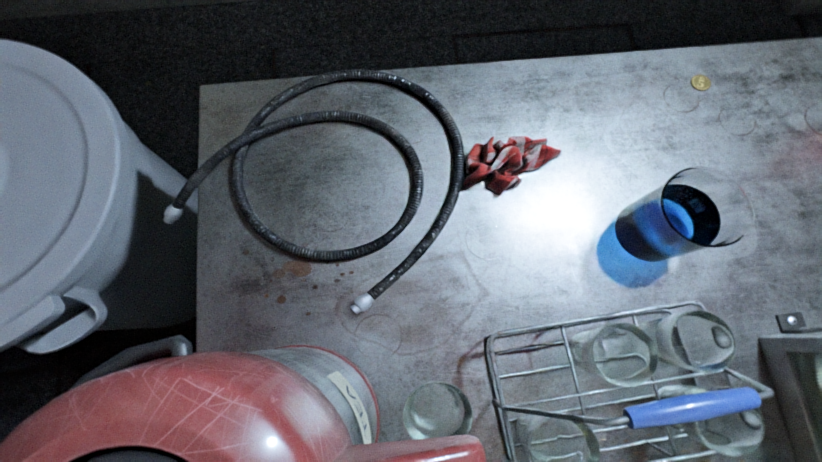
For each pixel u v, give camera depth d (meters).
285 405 0.201
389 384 0.462
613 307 0.487
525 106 0.553
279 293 0.486
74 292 0.707
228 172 0.524
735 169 0.534
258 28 1.589
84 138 0.710
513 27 1.607
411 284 0.491
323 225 0.508
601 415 0.456
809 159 0.539
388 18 1.608
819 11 1.627
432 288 0.490
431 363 0.468
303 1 1.624
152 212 0.852
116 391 0.185
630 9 1.634
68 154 0.705
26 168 0.698
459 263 0.498
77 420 0.177
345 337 0.474
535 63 0.570
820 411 0.432
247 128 0.525
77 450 0.172
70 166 0.700
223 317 0.478
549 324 0.428
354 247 0.492
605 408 0.458
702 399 0.301
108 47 1.560
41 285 0.642
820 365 0.444
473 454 0.209
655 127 0.548
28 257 0.659
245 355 0.246
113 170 0.692
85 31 1.577
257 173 0.524
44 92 0.735
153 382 0.187
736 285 0.495
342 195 0.518
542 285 0.492
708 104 0.558
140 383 0.187
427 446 0.214
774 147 0.542
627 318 0.483
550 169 0.530
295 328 0.476
